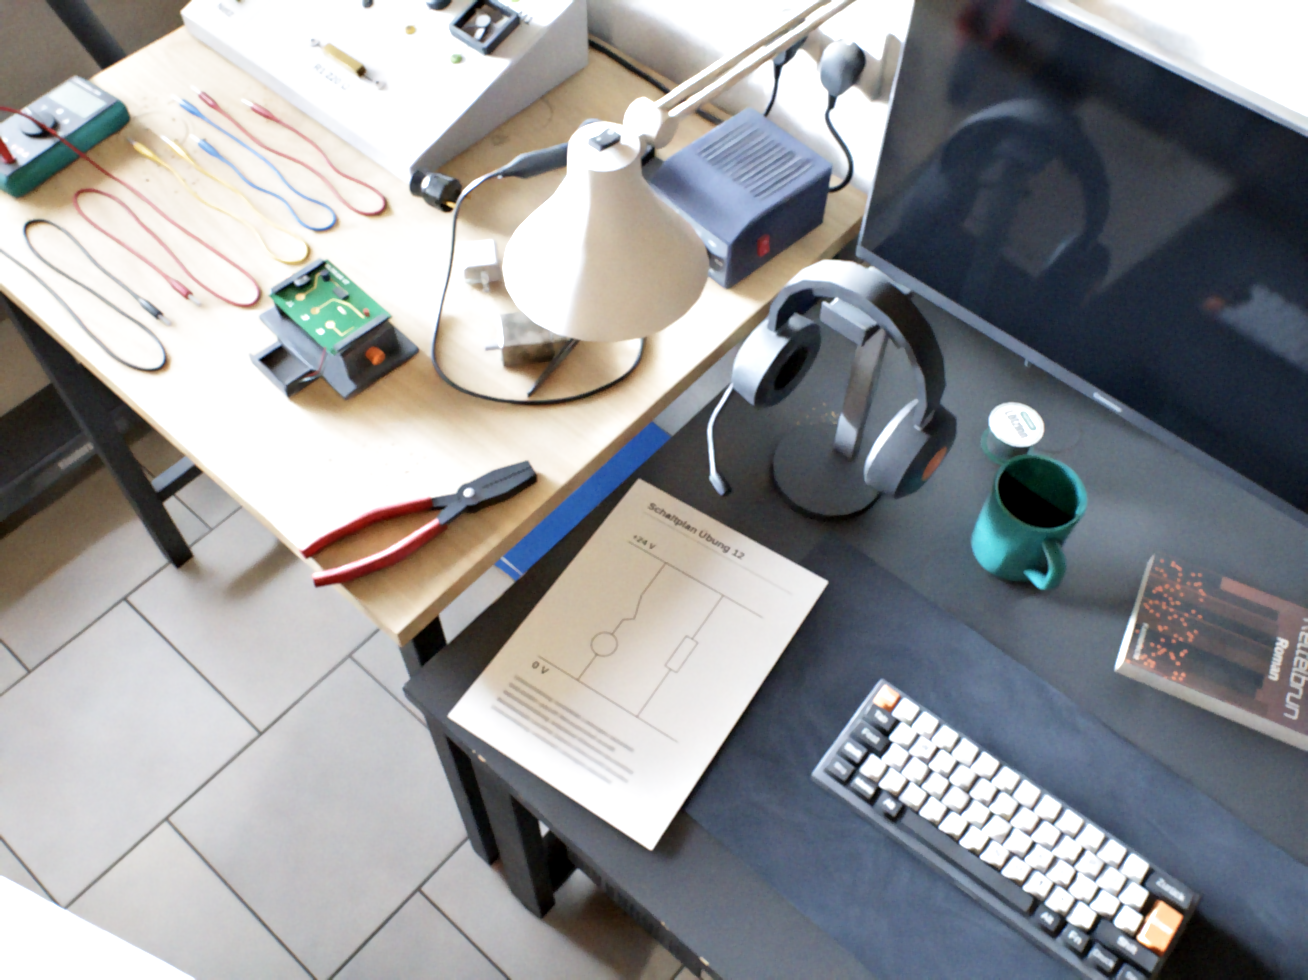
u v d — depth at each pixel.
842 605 1.102
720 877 0.969
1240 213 0.845
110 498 2.028
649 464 1.188
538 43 1.327
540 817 1.004
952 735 0.998
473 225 1.280
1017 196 0.969
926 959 0.934
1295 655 1.061
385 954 1.636
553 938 1.651
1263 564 1.137
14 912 0.917
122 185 1.305
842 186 1.291
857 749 0.996
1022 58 0.884
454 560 1.056
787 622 1.091
